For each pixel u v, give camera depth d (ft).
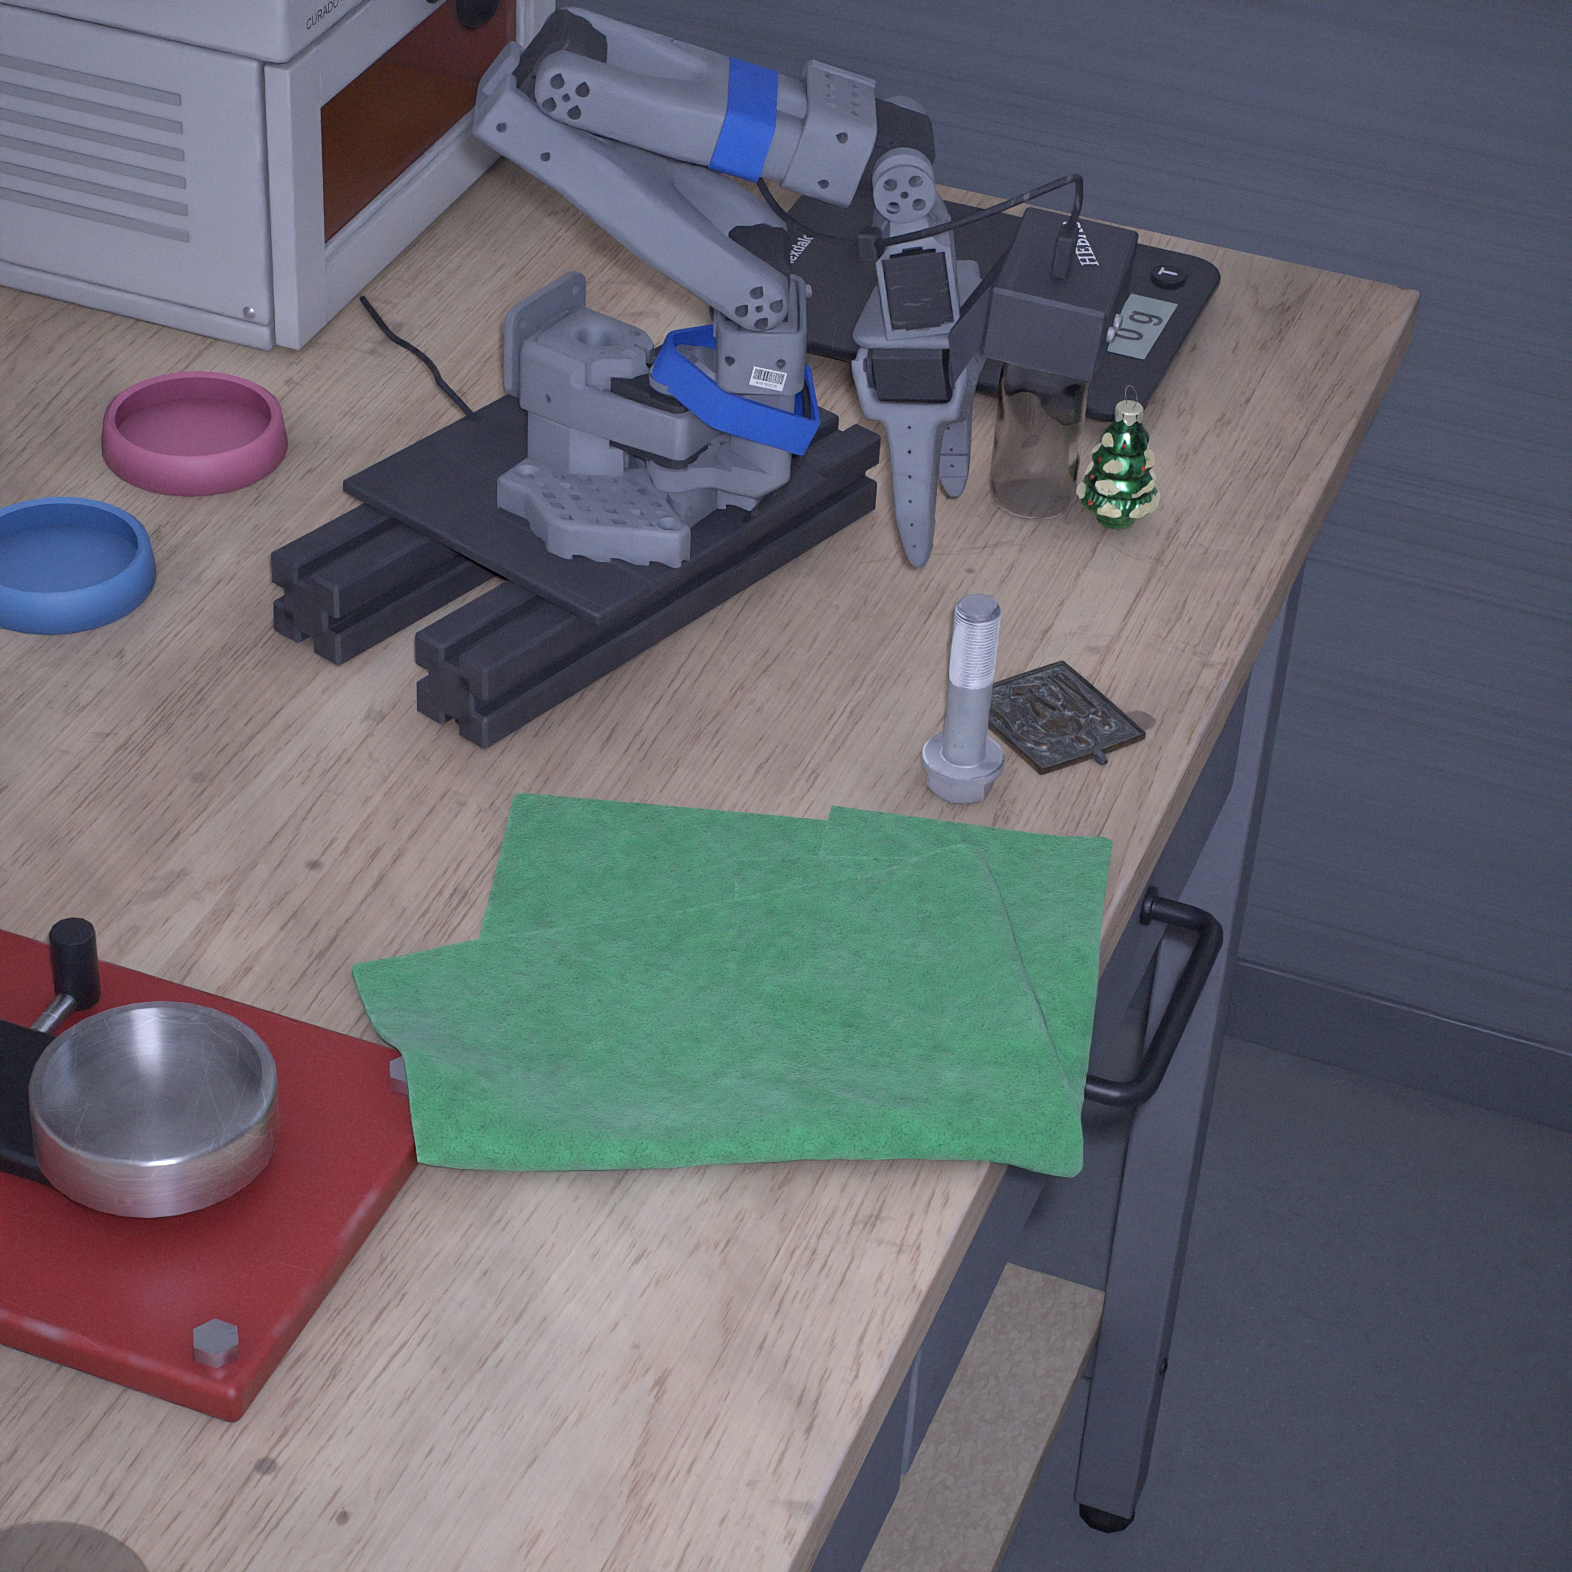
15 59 5.133
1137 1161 6.646
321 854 4.286
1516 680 7.745
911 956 4.137
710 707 4.583
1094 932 4.180
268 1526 3.414
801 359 4.450
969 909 4.184
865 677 4.658
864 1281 3.733
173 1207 3.623
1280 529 5.018
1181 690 4.672
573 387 4.569
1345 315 5.555
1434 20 6.943
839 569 4.871
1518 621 7.657
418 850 4.302
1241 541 4.986
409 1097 3.824
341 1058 3.903
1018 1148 3.881
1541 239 7.124
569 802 4.386
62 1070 3.740
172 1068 3.758
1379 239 7.260
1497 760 7.884
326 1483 3.463
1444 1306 7.884
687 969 4.120
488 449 4.795
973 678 4.327
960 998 4.063
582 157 4.264
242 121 5.047
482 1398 3.566
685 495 4.614
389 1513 3.435
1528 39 6.893
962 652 4.311
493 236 5.622
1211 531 5.004
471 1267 3.719
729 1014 4.047
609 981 4.095
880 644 4.724
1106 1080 4.649
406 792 4.398
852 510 4.945
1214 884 6.198
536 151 4.258
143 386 5.070
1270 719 5.988
